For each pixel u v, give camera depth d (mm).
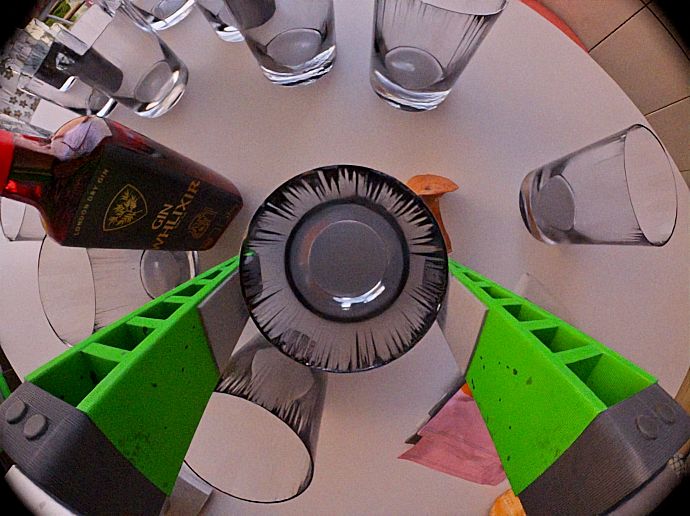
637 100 414
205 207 131
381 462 186
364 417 184
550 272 174
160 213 101
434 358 180
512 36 162
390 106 171
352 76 170
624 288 172
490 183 172
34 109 294
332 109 172
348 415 184
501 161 170
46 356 195
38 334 194
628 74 373
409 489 188
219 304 64
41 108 177
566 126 166
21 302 193
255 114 173
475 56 165
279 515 194
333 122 172
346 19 166
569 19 376
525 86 165
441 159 172
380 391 182
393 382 181
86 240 69
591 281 173
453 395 167
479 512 189
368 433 185
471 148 171
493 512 172
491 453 170
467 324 64
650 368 175
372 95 170
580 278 173
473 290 64
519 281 174
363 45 168
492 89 167
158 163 84
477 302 59
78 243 66
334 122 172
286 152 174
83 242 68
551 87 164
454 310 73
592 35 366
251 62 171
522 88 165
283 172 175
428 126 171
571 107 164
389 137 172
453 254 175
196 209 125
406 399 182
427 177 152
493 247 174
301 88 171
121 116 176
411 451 175
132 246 97
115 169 65
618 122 162
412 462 186
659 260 168
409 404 182
